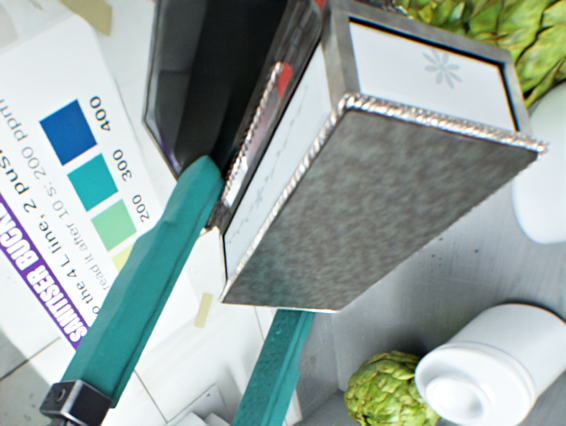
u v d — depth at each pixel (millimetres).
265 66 100
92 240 358
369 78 82
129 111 328
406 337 485
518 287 343
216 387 537
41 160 308
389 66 84
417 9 209
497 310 355
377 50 84
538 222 229
